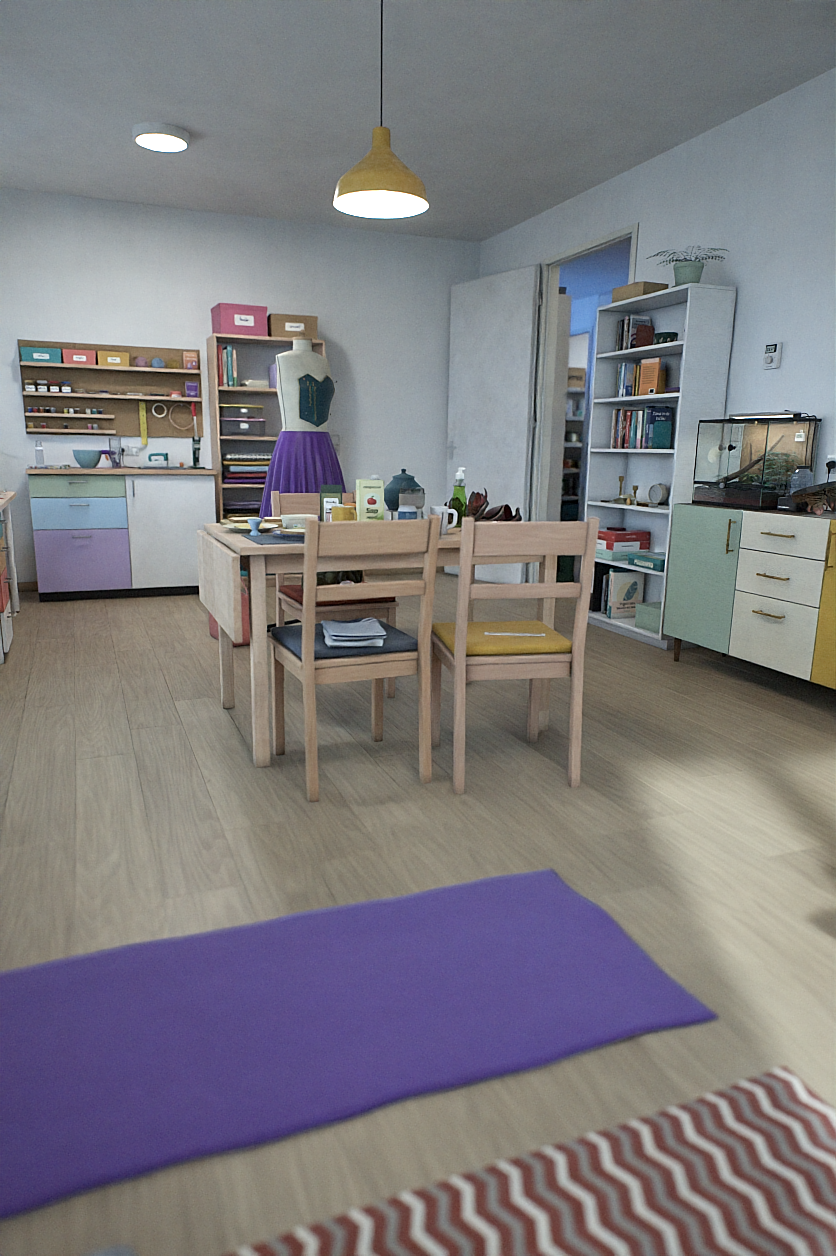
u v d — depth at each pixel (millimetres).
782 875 2138
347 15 3199
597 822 2421
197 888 2035
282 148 4627
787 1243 1152
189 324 6016
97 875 2092
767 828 2401
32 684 3717
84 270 5704
